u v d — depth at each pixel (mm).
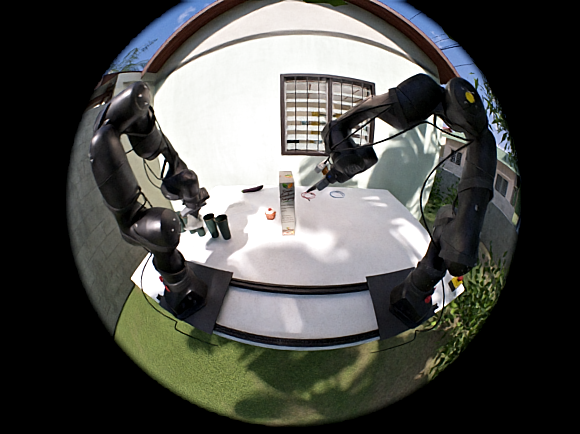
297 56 939
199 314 324
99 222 444
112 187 111
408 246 644
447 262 165
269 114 1274
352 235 780
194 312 323
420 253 575
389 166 1419
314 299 460
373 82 992
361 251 666
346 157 376
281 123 1315
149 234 208
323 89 3022
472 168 120
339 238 765
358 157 378
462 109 75
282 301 455
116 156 108
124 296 527
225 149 1468
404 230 773
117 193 127
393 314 313
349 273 556
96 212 402
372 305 399
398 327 258
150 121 219
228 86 1113
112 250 603
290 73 1047
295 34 777
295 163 1508
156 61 568
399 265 544
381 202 1120
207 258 614
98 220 429
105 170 85
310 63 975
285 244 736
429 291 243
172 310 289
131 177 167
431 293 236
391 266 550
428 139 1163
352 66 936
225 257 635
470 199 133
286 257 657
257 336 301
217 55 883
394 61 774
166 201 1813
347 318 372
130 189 163
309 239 768
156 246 223
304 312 412
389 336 241
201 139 1410
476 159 102
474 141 95
